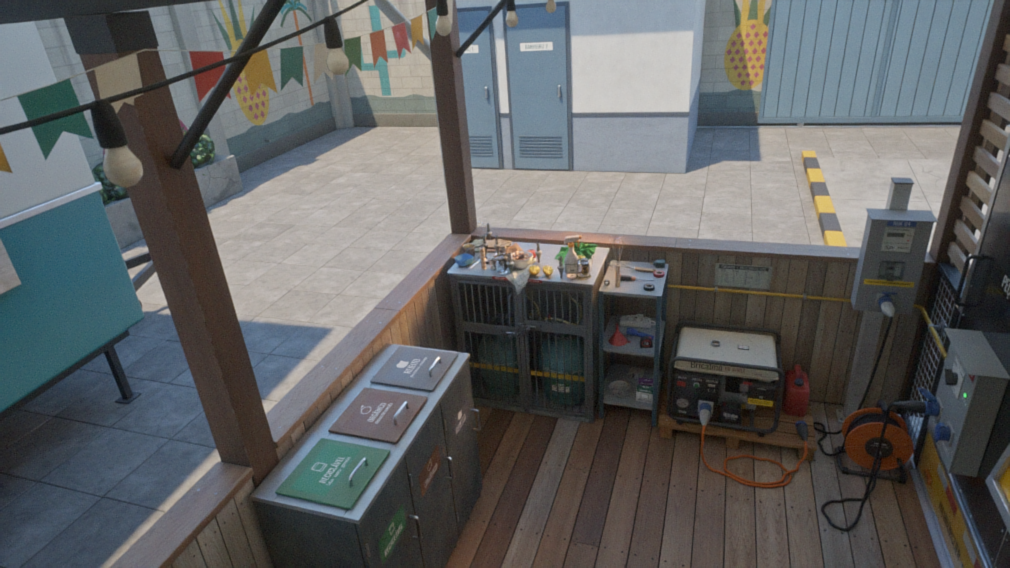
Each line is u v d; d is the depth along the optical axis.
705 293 3.908
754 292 3.772
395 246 6.774
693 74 8.175
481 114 8.740
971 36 8.654
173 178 1.921
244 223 7.777
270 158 10.497
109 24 1.689
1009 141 2.674
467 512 3.250
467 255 3.899
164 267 2.031
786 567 2.964
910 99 9.181
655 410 3.839
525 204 7.654
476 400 4.191
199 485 2.291
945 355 3.078
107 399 4.606
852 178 7.810
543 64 8.174
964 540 2.792
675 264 3.887
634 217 7.013
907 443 3.290
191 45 8.718
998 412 2.568
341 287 5.976
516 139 8.737
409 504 2.582
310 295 5.872
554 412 4.038
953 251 3.276
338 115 12.094
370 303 5.638
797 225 6.484
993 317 2.682
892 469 3.457
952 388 2.761
